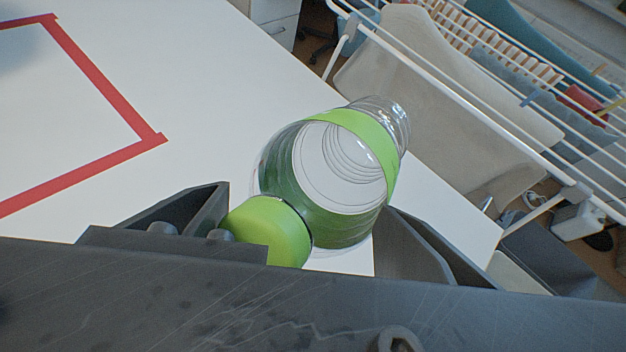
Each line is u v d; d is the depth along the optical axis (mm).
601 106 698
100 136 448
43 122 439
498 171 677
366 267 432
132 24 610
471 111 563
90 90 492
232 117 533
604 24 1436
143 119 484
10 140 412
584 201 1584
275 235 74
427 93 711
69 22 569
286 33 1794
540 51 813
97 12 605
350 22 645
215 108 535
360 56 755
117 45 566
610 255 1693
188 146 476
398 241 88
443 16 781
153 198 414
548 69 729
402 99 761
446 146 748
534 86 664
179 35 626
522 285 1011
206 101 540
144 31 607
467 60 627
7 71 474
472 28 797
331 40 2047
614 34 1430
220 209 87
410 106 757
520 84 678
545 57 811
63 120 449
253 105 563
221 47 638
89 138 442
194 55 602
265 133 531
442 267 65
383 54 732
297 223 81
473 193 1709
